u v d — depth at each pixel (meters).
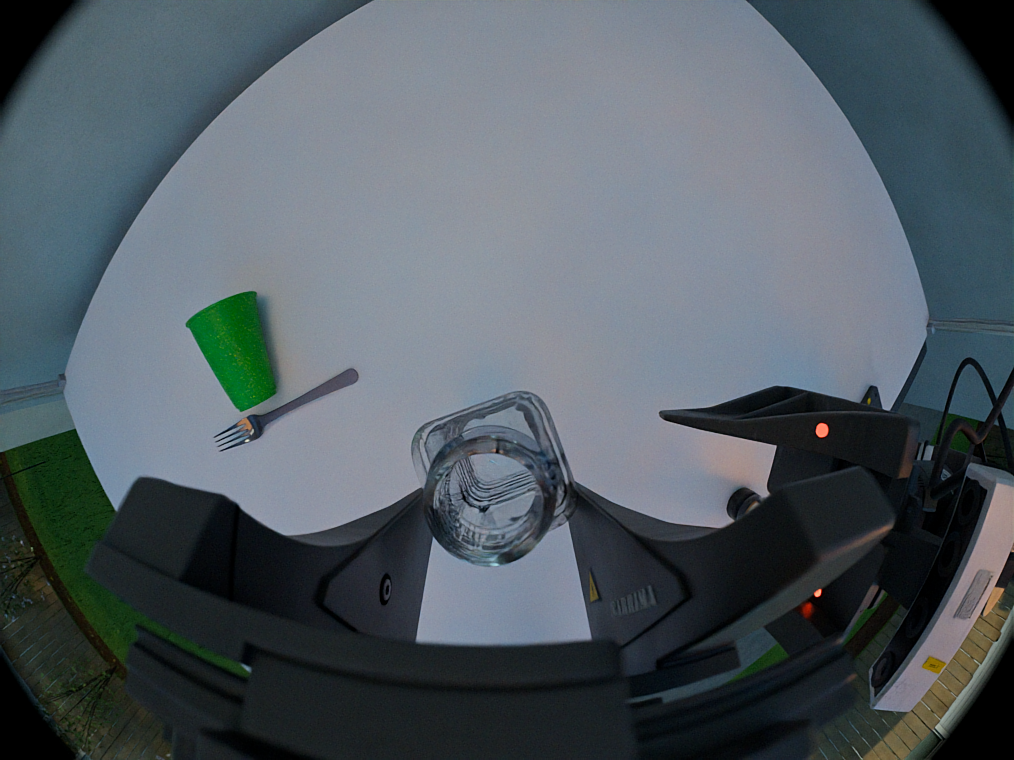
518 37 0.301
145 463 0.347
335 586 0.053
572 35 0.302
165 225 0.311
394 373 0.344
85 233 0.274
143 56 0.150
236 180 0.311
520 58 0.306
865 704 1.216
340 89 0.304
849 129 0.315
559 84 0.312
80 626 1.582
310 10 0.294
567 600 0.381
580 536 0.116
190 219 0.313
